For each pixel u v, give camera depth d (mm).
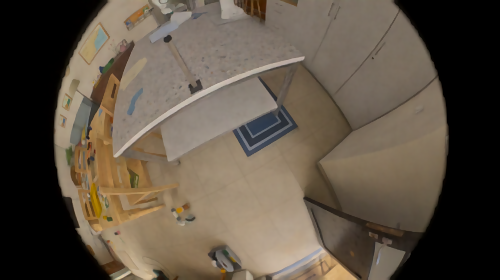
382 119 686
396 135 340
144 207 1048
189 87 472
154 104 471
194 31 644
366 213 594
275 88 1447
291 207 1100
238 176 1189
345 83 1044
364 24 372
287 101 1399
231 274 847
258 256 943
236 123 1079
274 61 522
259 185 1166
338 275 680
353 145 835
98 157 298
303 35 1130
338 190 973
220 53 543
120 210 454
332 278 679
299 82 1480
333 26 689
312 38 1050
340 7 431
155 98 480
